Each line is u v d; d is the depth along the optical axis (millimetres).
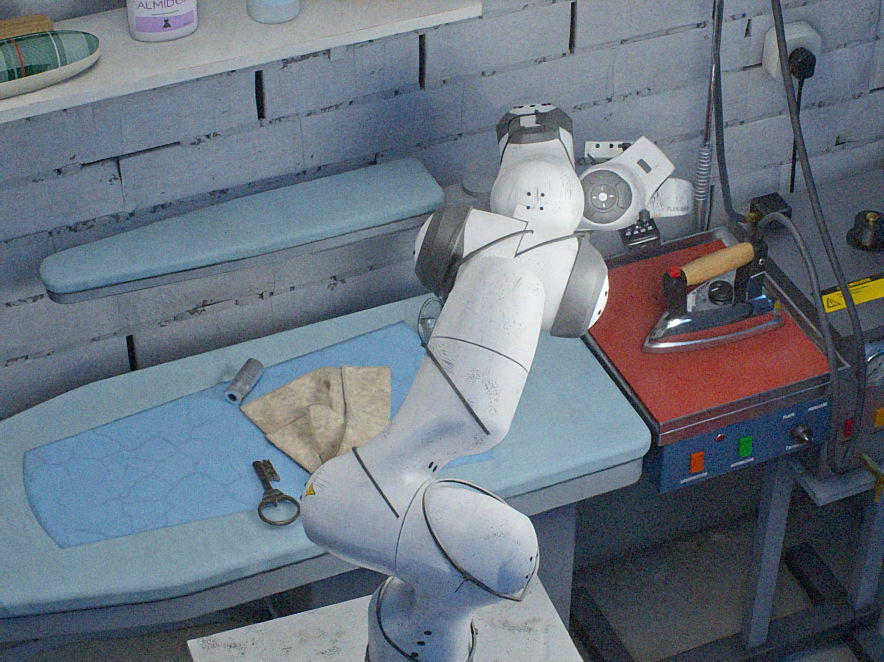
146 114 2741
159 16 2505
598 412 2691
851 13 3169
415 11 2593
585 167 3138
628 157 2595
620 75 3051
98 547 2487
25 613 2429
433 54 2882
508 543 1951
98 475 2590
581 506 3609
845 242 3023
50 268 2671
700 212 3030
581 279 2122
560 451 2630
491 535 1953
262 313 3046
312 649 2333
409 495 1985
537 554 1990
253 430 2661
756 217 3039
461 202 2870
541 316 2067
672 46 3058
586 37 2978
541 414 2688
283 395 2710
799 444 2836
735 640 3457
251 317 3042
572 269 2125
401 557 1976
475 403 2002
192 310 2985
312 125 2869
